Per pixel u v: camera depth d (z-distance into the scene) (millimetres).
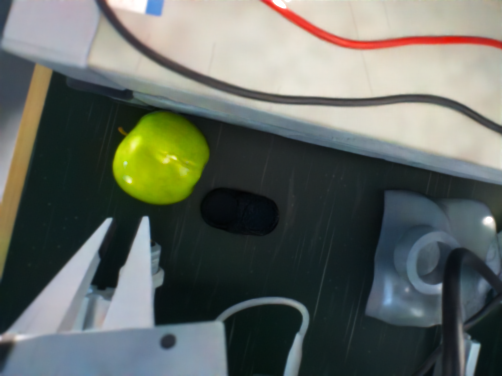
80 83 251
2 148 1014
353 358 448
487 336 490
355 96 192
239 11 179
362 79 193
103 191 387
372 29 194
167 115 346
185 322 405
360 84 192
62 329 187
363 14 193
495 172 226
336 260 443
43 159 374
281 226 428
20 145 372
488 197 490
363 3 193
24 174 373
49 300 198
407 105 198
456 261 262
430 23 201
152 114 346
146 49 165
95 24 164
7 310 366
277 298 342
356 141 214
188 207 406
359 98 190
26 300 370
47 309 193
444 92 203
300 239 433
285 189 429
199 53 175
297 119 187
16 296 368
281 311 428
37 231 372
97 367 140
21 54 159
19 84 1023
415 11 199
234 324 416
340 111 190
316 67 187
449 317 210
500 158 211
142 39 169
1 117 1013
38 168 373
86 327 364
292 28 185
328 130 204
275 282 427
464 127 206
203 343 152
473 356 451
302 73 186
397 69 197
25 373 136
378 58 195
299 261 433
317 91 187
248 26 180
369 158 452
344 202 445
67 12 161
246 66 180
